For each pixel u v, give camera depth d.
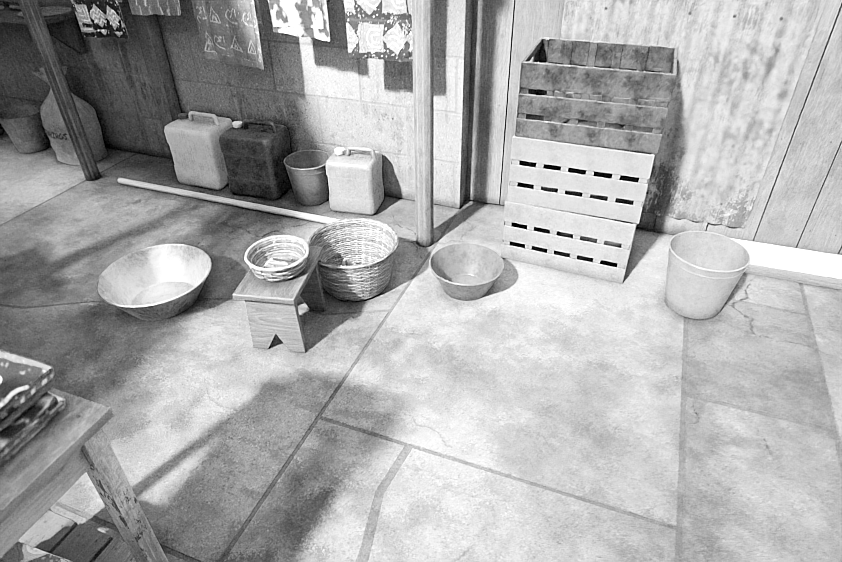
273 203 2.900
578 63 2.262
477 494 1.556
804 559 1.399
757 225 2.442
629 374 1.908
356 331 2.100
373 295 2.243
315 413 1.790
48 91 3.408
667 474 1.597
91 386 1.896
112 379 1.920
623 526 1.476
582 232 2.255
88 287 2.343
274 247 2.019
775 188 2.335
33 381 0.925
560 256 2.353
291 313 1.910
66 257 2.525
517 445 1.683
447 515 1.507
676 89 2.259
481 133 2.664
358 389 1.870
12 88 3.505
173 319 2.169
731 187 2.387
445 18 2.351
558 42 2.246
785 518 1.486
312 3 2.299
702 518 1.489
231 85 2.912
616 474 1.599
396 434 1.721
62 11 2.903
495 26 2.384
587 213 2.213
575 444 1.683
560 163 2.144
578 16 2.247
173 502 1.547
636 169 2.052
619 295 2.252
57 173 3.216
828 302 2.199
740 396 1.824
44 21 2.705
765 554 1.410
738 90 2.182
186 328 2.126
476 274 2.358
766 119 2.199
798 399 1.810
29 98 3.499
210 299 2.270
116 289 2.217
